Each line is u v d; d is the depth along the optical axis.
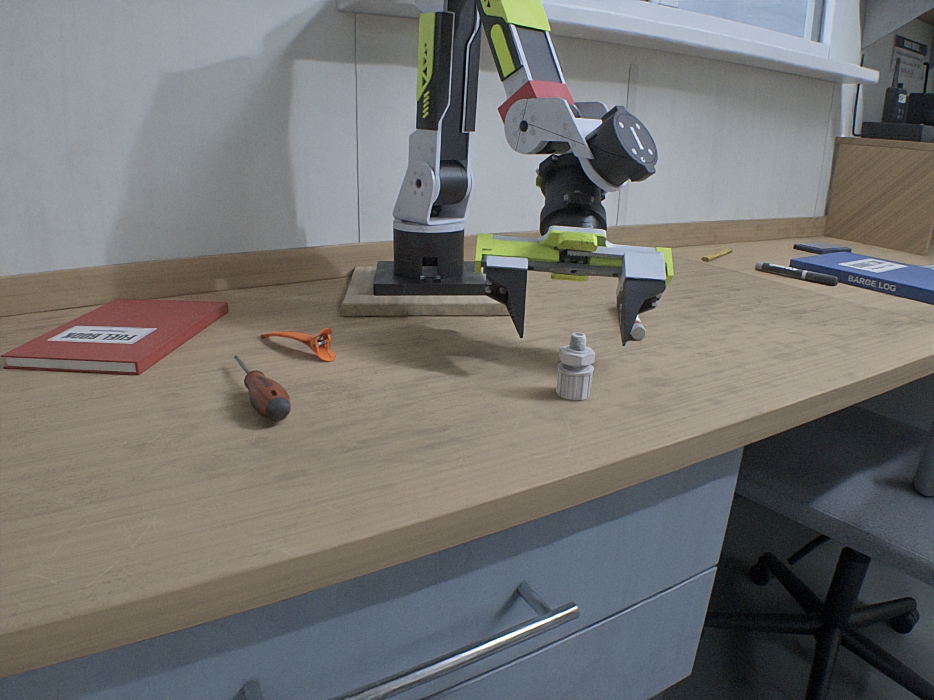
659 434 0.466
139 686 0.324
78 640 0.276
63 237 0.738
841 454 0.996
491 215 1.040
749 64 1.206
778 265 1.036
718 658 1.161
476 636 0.448
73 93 0.694
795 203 1.447
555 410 0.504
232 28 0.760
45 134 0.693
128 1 0.691
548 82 0.628
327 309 0.769
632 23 0.944
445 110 0.722
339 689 0.398
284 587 0.326
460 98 0.735
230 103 0.789
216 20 0.747
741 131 1.278
